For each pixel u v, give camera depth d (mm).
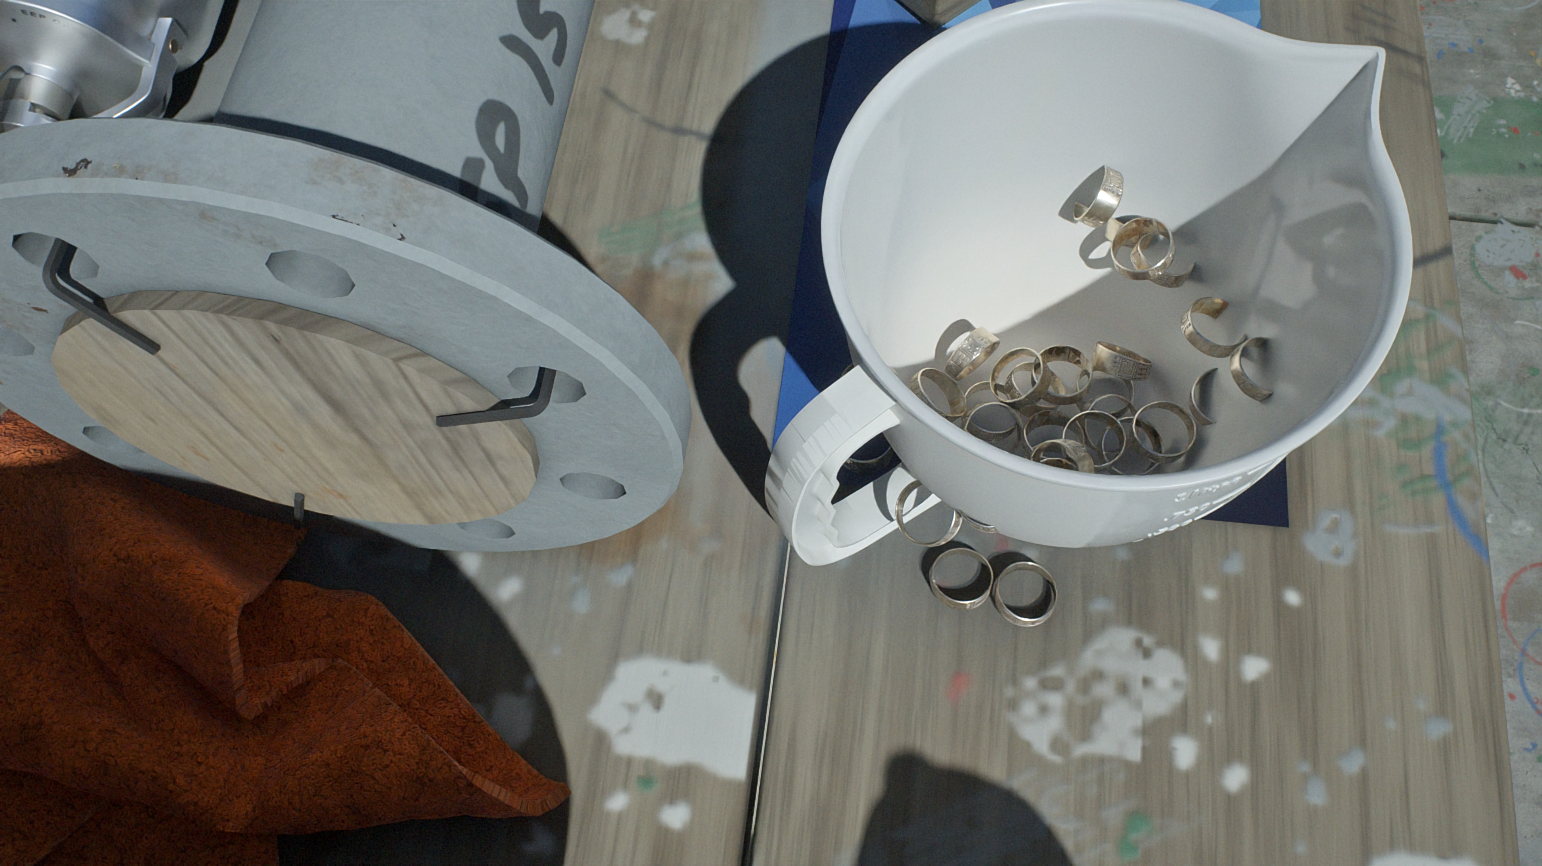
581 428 307
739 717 392
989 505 336
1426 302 445
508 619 408
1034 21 353
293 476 346
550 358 276
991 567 410
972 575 408
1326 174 344
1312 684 389
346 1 320
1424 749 379
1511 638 1160
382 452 322
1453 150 1393
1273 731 384
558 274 265
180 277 263
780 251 462
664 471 324
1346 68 340
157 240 250
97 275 266
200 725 366
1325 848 369
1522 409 1258
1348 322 335
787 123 487
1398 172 469
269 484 354
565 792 372
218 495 383
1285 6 505
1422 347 438
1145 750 383
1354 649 393
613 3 518
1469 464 419
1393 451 421
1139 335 426
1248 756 381
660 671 399
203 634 354
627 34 511
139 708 364
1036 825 375
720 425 434
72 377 304
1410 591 401
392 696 390
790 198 472
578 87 500
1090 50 364
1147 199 404
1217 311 402
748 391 440
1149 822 374
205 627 353
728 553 415
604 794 383
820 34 505
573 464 327
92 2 432
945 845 373
